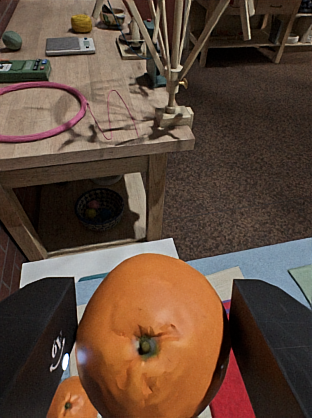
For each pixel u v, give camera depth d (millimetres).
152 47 623
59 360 80
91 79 950
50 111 795
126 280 87
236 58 3429
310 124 2429
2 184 788
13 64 921
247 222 1631
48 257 1182
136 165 854
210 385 80
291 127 2379
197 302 85
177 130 757
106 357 74
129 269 91
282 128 2360
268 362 65
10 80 901
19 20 1364
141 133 740
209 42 3124
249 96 2738
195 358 76
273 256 474
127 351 73
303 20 3552
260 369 70
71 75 964
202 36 559
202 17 3347
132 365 72
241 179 1887
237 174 1921
